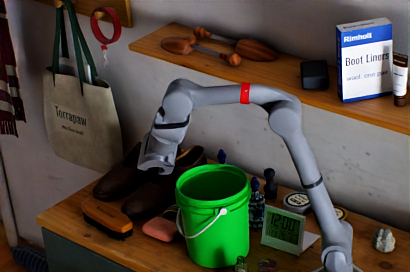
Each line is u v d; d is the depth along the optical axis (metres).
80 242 2.770
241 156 2.986
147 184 2.857
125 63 3.156
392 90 2.474
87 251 2.770
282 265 2.579
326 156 2.762
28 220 3.933
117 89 3.236
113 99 3.271
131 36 3.084
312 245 2.640
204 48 2.716
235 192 2.636
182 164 2.955
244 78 2.596
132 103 3.216
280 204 2.812
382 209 2.710
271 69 2.626
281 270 2.562
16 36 3.475
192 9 2.864
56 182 3.694
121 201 2.892
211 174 2.636
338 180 2.770
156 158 2.457
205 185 2.647
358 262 2.565
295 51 2.678
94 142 3.247
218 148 3.037
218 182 2.645
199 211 2.508
